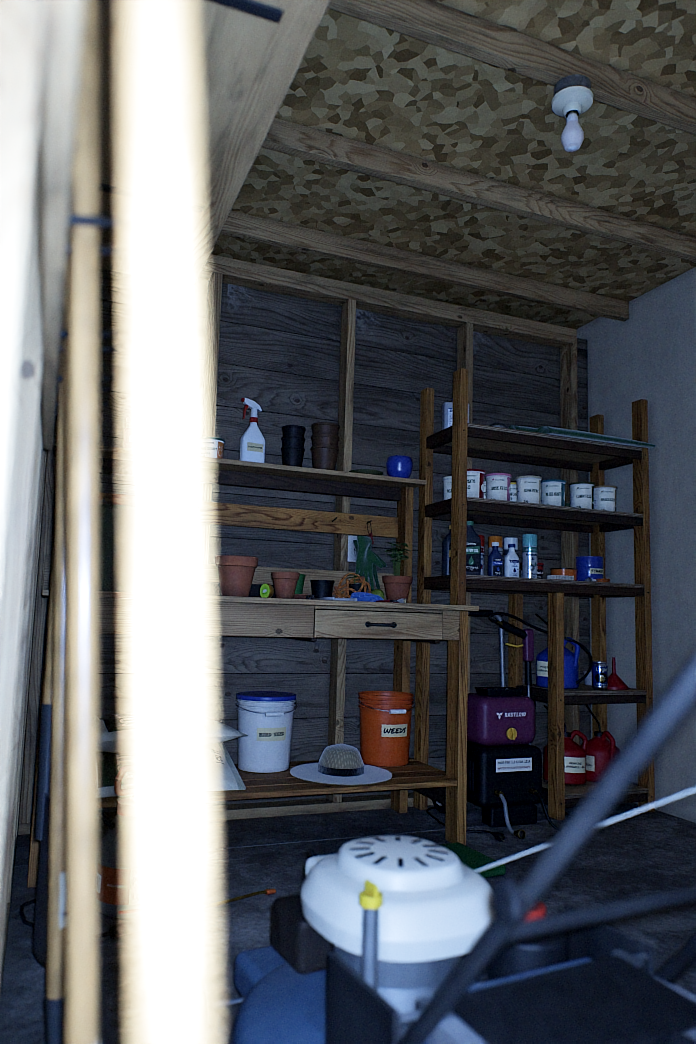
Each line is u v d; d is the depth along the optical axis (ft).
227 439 10.493
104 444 9.867
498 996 3.048
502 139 8.180
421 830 9.480
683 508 10.827
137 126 0.824
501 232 10.132
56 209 1.984
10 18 1.294
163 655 0.768
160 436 0.789
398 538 10.913
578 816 2.124
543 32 6.683
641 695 10.911
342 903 3.850
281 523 10.291
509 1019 2.889
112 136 4.824
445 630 9.068
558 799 10.196
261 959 4.710
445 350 11.969
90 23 2.468
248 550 10.448
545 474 12.456
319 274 11.532
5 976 5.397
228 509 10.034
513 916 2.266
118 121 4.674
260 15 3.795
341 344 11.231
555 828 9.521
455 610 9.148
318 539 10.850
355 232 10.244
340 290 11.052
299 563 10.707
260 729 9.092
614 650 11.920
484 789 9.731
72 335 2.367
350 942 3.732
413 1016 2.942
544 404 12.590
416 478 11.546
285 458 10.102
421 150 8.414
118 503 9.512
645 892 7.503
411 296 11.494
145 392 0.793
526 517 11.596
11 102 1.281
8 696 2.989
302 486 10.391
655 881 7.836
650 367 11.630
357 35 6.781
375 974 3.597
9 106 1.279
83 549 2.295
